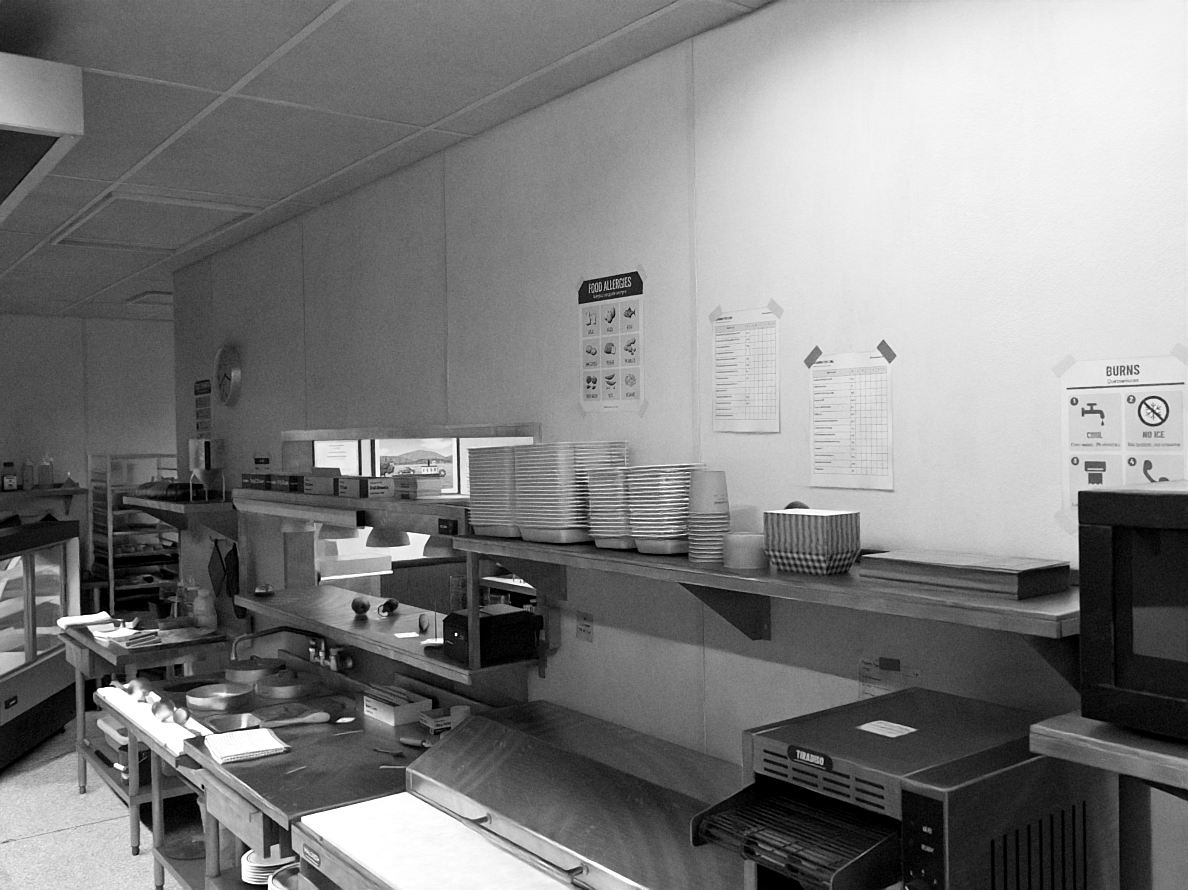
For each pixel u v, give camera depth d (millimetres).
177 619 5326
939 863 1423
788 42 2333
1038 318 1883
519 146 3189
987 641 1977
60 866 4705
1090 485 1813
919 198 2074
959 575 1763
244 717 3864
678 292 2637
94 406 8073
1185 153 1680
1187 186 1679
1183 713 1284
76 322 8000
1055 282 1856
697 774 2399
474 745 2805
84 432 8030
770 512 2071
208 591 5394
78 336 8008
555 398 3068
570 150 2984
